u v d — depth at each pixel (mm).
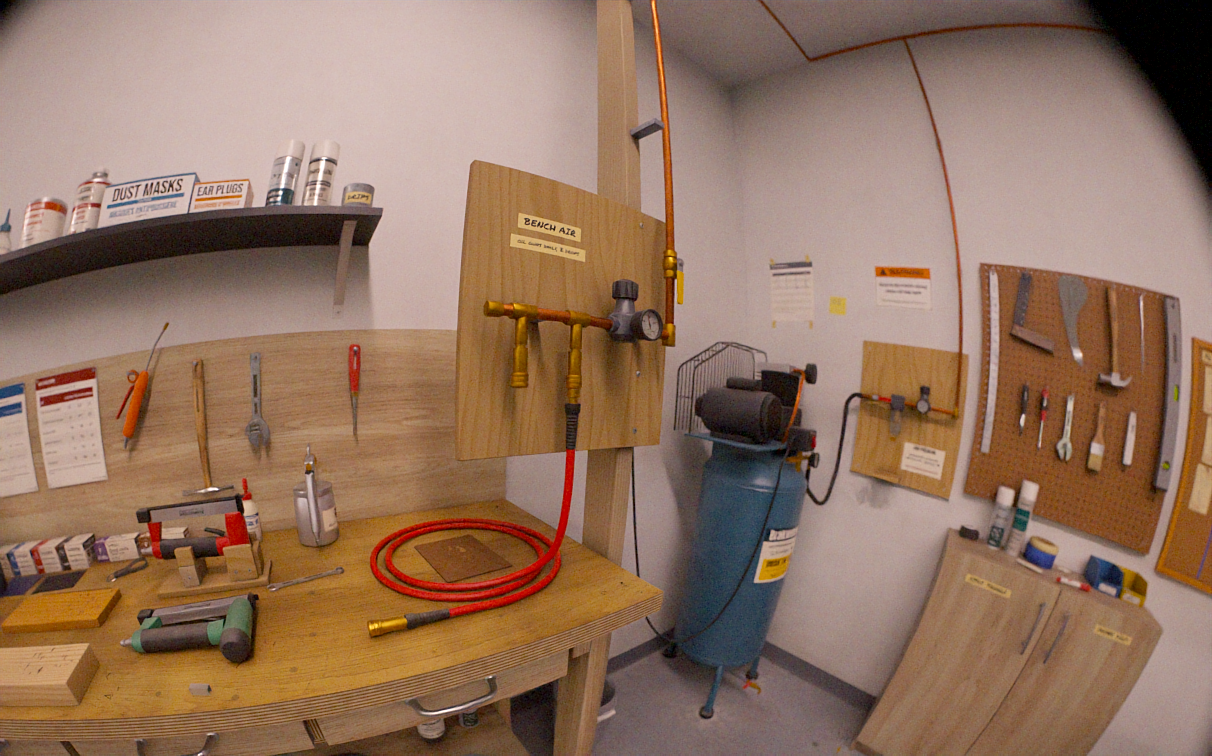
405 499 949
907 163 718
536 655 514
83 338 401
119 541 498
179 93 316
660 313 661
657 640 1759
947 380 854
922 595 997
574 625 543
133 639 299
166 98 301
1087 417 400
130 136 292
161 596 434
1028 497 590
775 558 1183
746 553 1195
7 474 302
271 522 768
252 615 434
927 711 743
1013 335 590
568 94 855
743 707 1350
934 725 707
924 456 974
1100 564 361
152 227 344
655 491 1470
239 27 302
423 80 639
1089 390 380
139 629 324
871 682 1154
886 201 861
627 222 574
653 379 688
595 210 537
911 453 1019
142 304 479
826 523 1377
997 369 672
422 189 766
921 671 791
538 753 1182
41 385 340
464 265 461
